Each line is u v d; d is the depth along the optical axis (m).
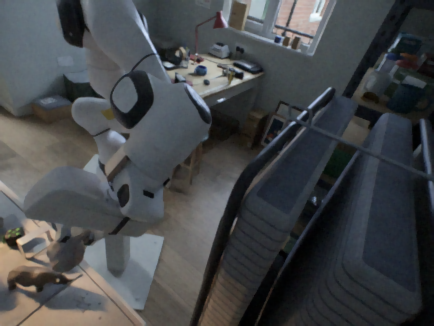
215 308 0.562
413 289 0.309
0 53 2.133
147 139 0.348
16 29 2.145
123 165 0.357
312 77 2.467
